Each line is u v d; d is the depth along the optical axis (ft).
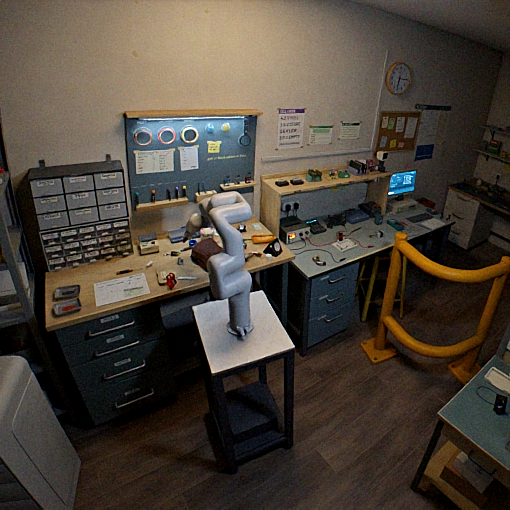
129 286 4.836
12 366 3.043
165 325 6.191
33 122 4.219
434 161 12.873
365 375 7.531
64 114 4.529
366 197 10.631
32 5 3.729
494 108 14.524
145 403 5.217
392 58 9.526
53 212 4.738
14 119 4.005
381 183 10.102
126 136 5.344
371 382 7.369
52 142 4.506
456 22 8.514
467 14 7.067
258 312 5.150
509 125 14.160
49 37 4.038
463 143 13.990
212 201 4.535
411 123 11.083
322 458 5.467
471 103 13.405
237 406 5.363
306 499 4.712
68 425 4.607
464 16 7.390
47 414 3.456
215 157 6.737
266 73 7.004
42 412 3.349
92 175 4.777
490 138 14.836
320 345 8.148
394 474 5.408
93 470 4.112
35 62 4.003
